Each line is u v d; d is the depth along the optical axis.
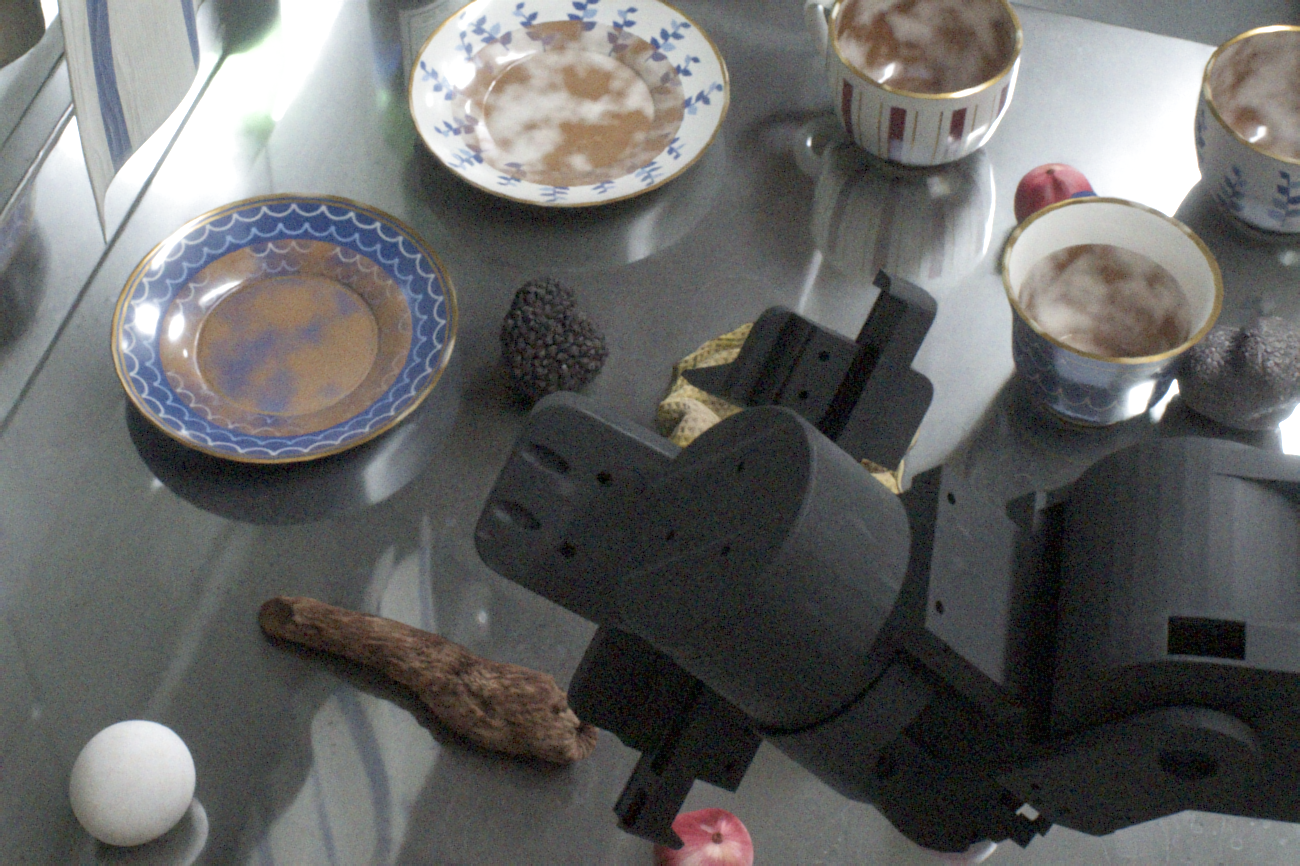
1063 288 0.998
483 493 0.975
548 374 0.980
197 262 1.046
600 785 0.885
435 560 0.954
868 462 0.948
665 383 1.008
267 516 0.972
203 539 0.966
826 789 0.879
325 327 1.028
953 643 0.539
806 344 0.670
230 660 0.928
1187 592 0.520
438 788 0.887
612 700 0.693
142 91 0.788
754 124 1.105
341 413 0.991
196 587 0.951
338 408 0.995
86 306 1.050
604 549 0.614
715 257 1.053
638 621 0.558
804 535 0.535
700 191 1.079
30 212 0.986
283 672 0.923
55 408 1.013
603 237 1.064
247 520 0.971
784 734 0.562
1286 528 0.534
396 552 0.958
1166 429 0.980
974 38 1.090
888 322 0.673
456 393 1.009
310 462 0.989
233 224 1.055
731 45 1.140
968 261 1.045
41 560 0.962
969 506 0.564
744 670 0.547
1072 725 0.535
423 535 0.962
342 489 0.979
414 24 1.160
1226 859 0.852
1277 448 0.971
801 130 1.102
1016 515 0.586
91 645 0.935
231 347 1.023
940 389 0.999
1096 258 0.988
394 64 1.142
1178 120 1.095
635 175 1.069
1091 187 1.035
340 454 0.991
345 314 1.032
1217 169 1.022
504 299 1.042
